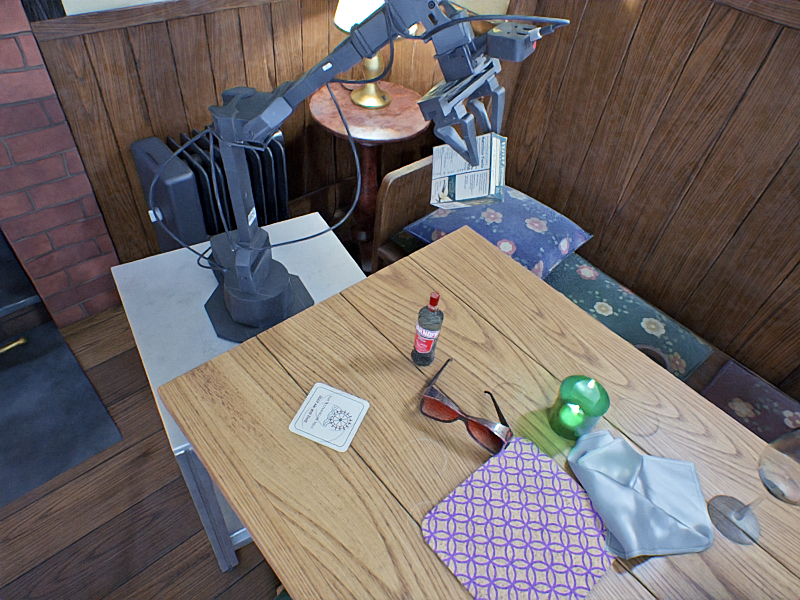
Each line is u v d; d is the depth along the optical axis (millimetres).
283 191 1695
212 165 851
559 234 1459
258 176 1593
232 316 1079
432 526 728
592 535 741
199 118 1701
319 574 679
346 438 809
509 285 1074
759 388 1283
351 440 808
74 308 1789
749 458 854
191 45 1553
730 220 1267
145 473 1496
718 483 819
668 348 1340
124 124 1559
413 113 1768
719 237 1303
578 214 1578
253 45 1678
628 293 1465
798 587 726
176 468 1514
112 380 1687
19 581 1293
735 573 730
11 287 1725
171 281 1151
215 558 1365
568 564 712
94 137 1524
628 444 848
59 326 1792
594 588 699
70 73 1392
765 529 777
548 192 1626
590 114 1416
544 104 1507
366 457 793
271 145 1621
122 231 1756
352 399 856
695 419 895
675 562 732
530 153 1614
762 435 1188
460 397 880
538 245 1409
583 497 777
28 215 1516
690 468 831
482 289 1059
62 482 1459
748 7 1063
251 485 748
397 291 1033
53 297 1715
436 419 840
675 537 747
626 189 1431
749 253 1267
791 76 1067
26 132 1391
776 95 1098
